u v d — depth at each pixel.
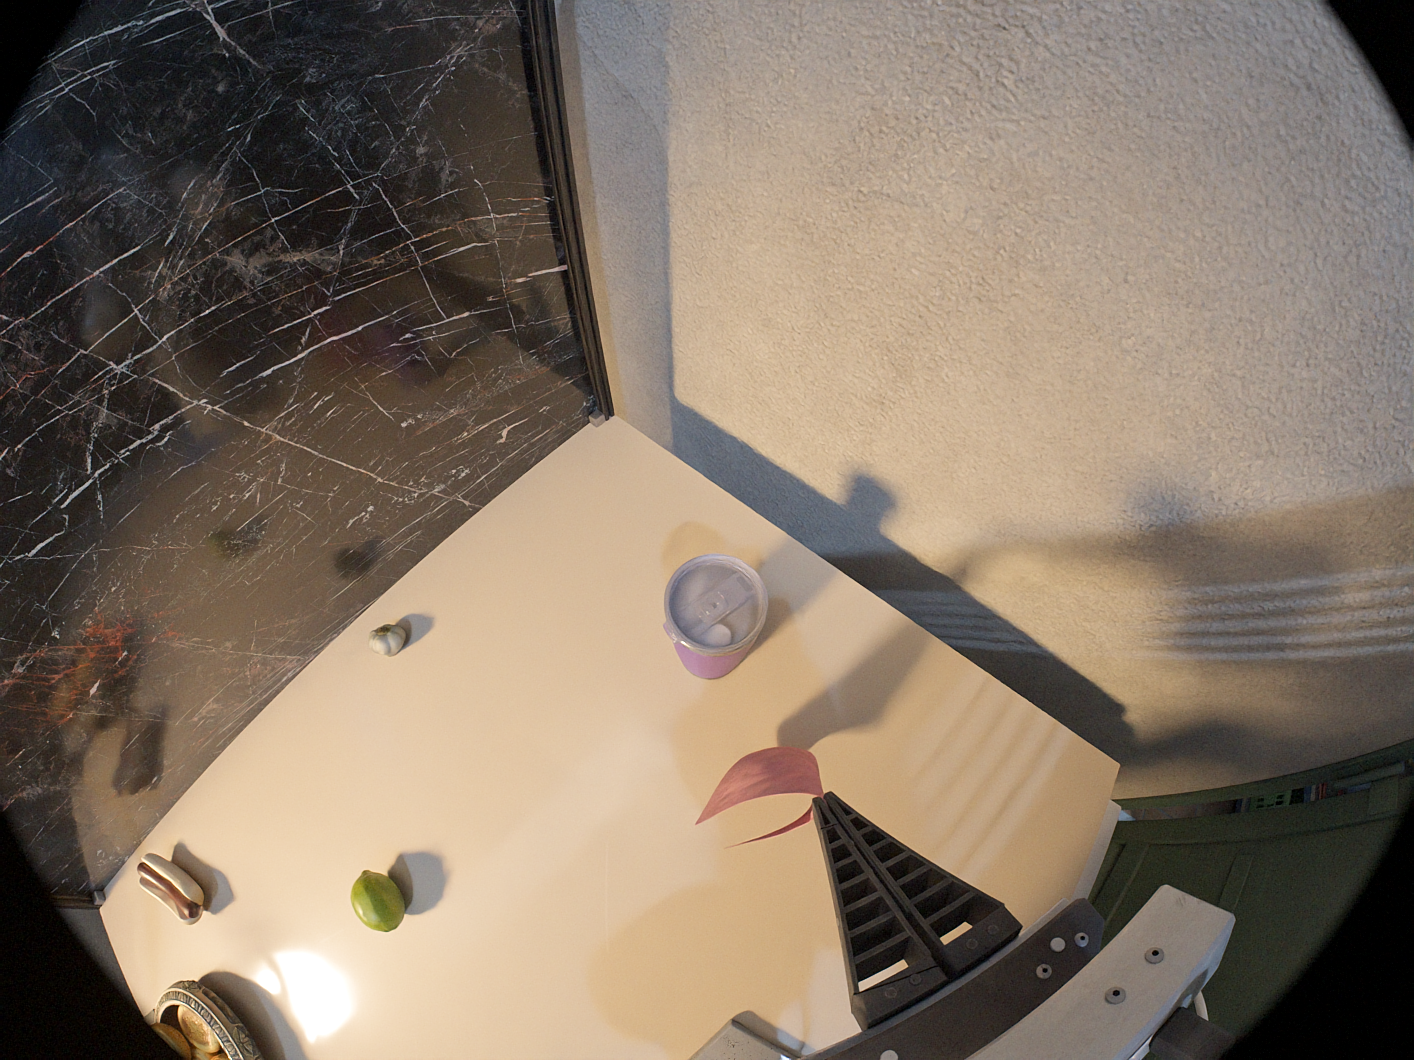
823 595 0.534
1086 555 0.419
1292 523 0.205
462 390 0.467
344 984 0.211
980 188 0.292
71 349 0.119
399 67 0.220
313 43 0.160
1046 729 0.416
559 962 0.279
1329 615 0.184
